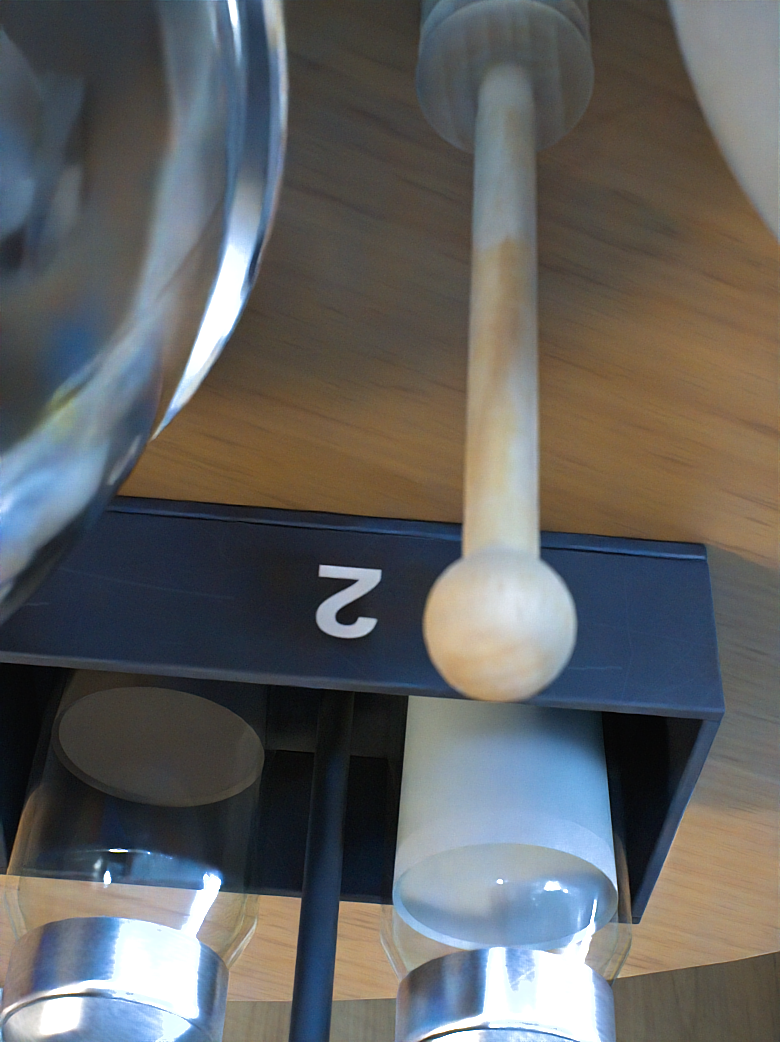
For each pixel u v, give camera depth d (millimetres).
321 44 209
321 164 223
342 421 260
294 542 271
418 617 262
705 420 256
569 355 247
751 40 113
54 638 254
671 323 241
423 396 255
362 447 264
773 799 338
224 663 253
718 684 258
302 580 266
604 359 247
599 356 247
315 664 255
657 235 229
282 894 305
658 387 251
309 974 255
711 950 389
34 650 252
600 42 207
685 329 242
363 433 262
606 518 275
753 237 229
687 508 272
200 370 173
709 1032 1617
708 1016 1629
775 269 233
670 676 258
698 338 243
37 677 311
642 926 382
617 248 231
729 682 308
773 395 251
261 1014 1207
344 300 241
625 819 316
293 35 208
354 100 215
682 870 362
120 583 263
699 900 371
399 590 266
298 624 260
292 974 410
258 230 159
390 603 264
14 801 301
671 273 234
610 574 271
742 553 280
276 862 308
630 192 224
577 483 268
